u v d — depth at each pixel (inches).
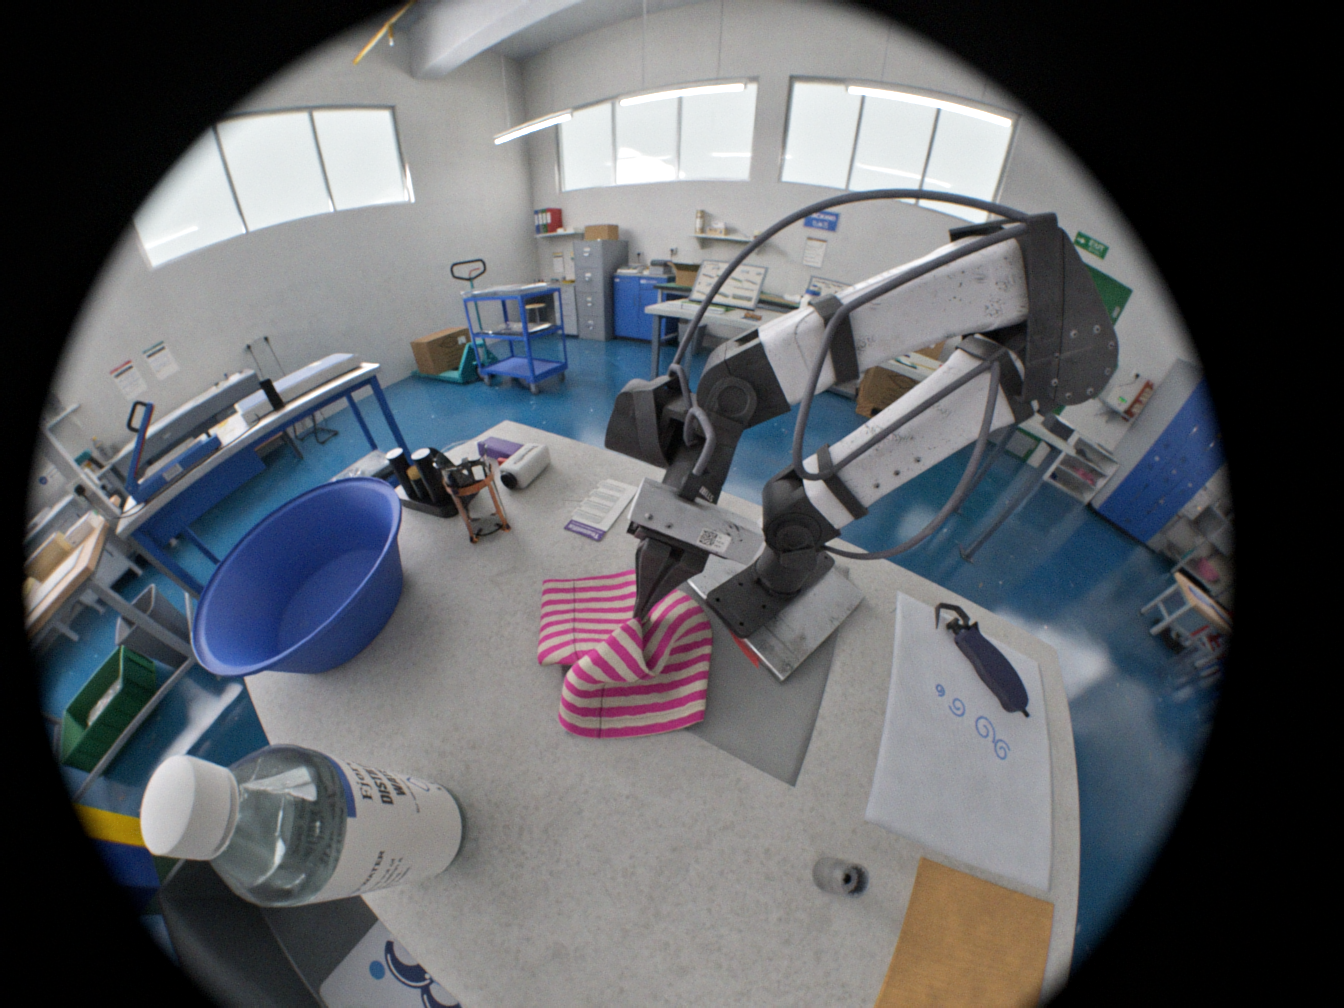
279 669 10.21
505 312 111.48
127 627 31.88
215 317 60.47
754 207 101.13
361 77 44.08
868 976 5.73
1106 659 39.97
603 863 8.96
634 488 21.58
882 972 5.71
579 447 25.24
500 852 9.00
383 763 10.57
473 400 111.46
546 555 17.83
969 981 4.52
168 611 38.27
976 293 4.79
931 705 11.84
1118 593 51.79
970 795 9.06
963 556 60.55
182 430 53.25
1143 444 53.34
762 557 14.88
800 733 11.66
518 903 7.96
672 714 12.17
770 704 12.51
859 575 16.93
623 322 155.99
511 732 11.82
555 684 13.18
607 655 11.41
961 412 7.01
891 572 17.06
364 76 44.46
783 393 8.42
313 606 15.17
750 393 8.48
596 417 98.06
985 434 5.80
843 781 10.32
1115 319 46.01
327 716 11.48
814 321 6.99
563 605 15.16
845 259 98.39
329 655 11.65
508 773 10.81
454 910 7.57
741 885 8.35
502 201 126.18
